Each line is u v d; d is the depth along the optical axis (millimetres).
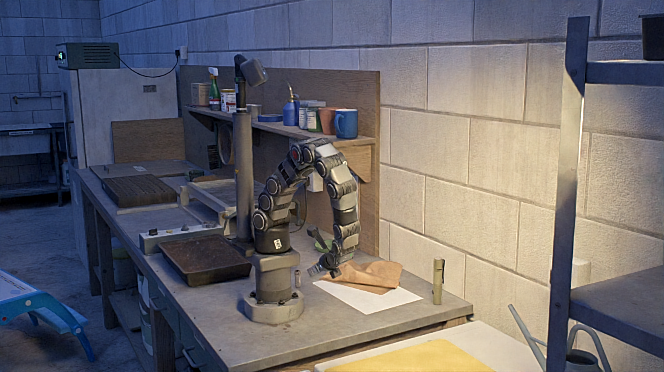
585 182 1414
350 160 2131
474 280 1785
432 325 1774
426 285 1939
